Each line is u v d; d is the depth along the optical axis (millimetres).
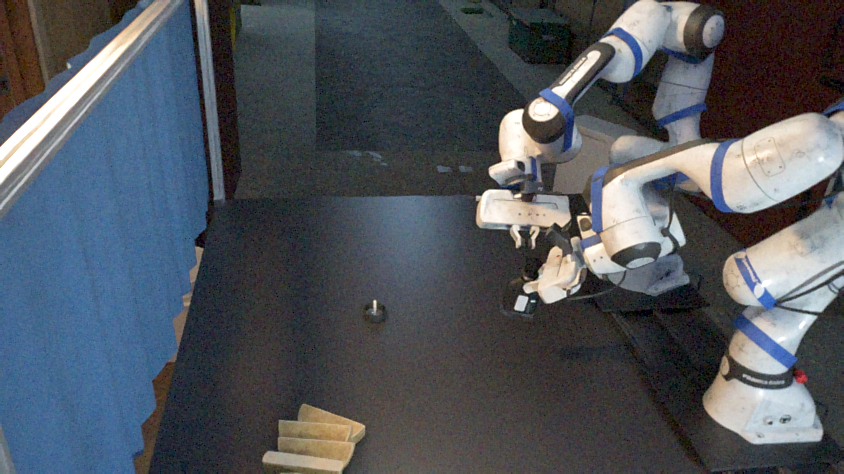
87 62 1007
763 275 1172
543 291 1293
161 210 1493
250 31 7777
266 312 1666
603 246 1290
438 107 5660
